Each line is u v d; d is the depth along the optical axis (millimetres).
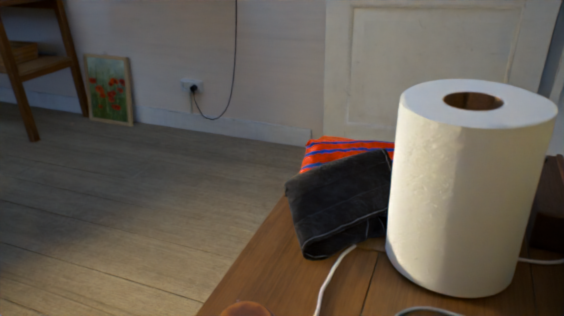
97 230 1840
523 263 535
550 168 626
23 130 2843
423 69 1891
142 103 2839
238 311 456
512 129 391
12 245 1780
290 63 2300
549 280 509
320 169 595
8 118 3043
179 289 1512
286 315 474
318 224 554
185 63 2569
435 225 457
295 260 551
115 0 2576
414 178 457
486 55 1782
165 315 1413
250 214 1891
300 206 567
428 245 472
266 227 615
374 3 1845
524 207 442
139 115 2873
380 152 589
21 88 2533
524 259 536
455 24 1773
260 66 2379
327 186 580
